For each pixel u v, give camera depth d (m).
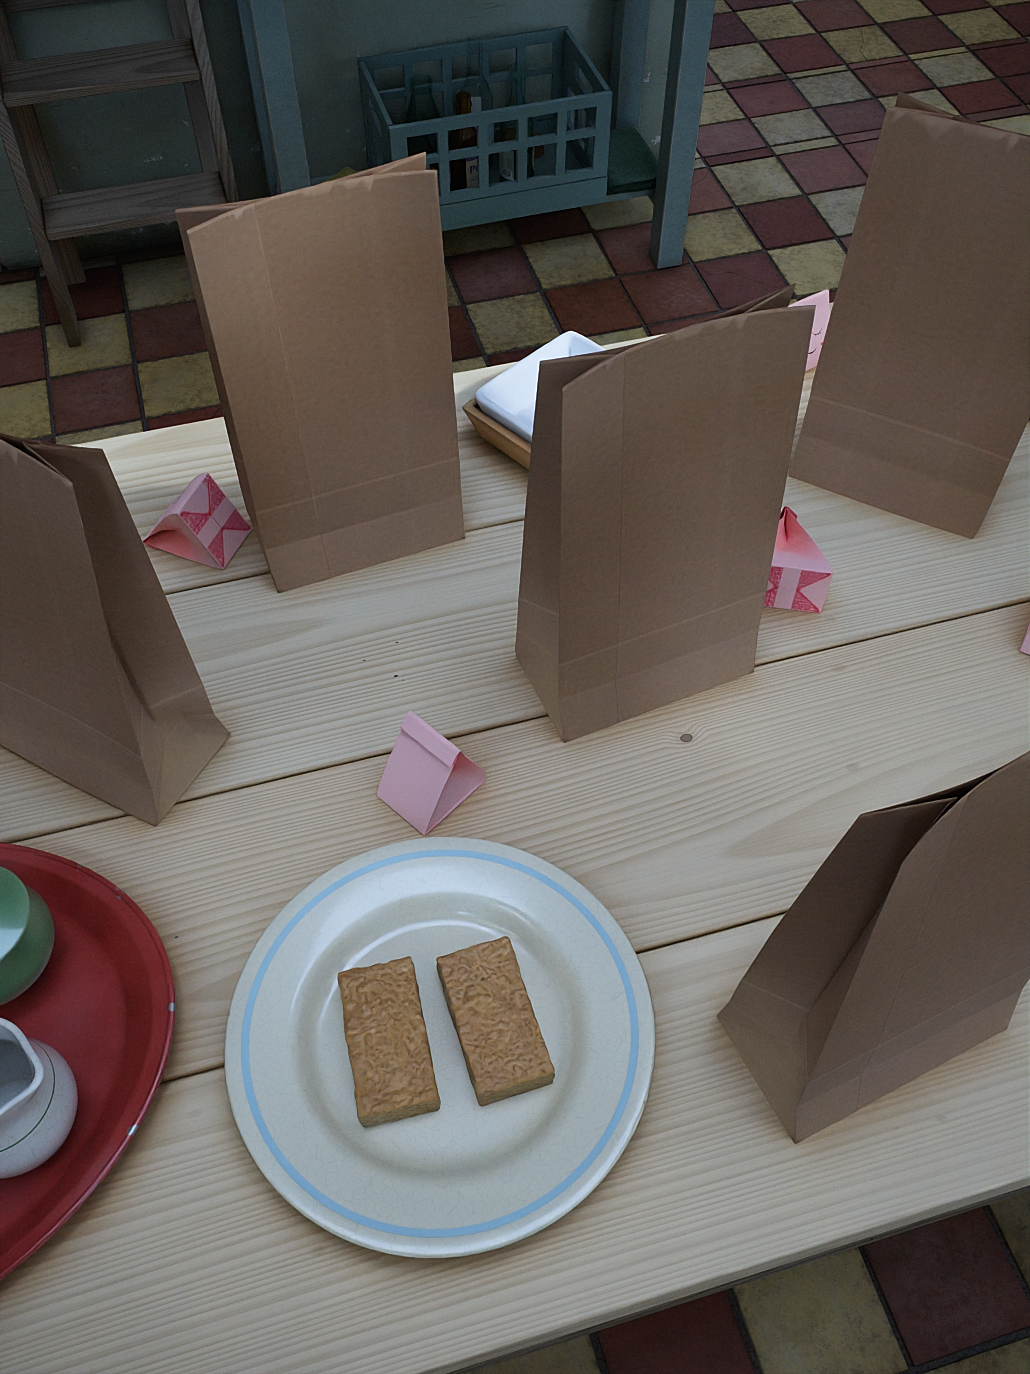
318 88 2.298
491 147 2.148
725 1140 0.670
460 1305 0.622
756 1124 0.675
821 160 2.639
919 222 0.798
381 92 2.262
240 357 0.757
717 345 0.649
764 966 0.619
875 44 2.932
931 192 0.783
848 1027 0.578
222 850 0.776
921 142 0.766
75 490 0.604
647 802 0.796
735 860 0.771
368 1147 0.660
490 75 2.297
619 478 0.680
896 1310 1.324
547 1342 1.155
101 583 0.661
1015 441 0.864
